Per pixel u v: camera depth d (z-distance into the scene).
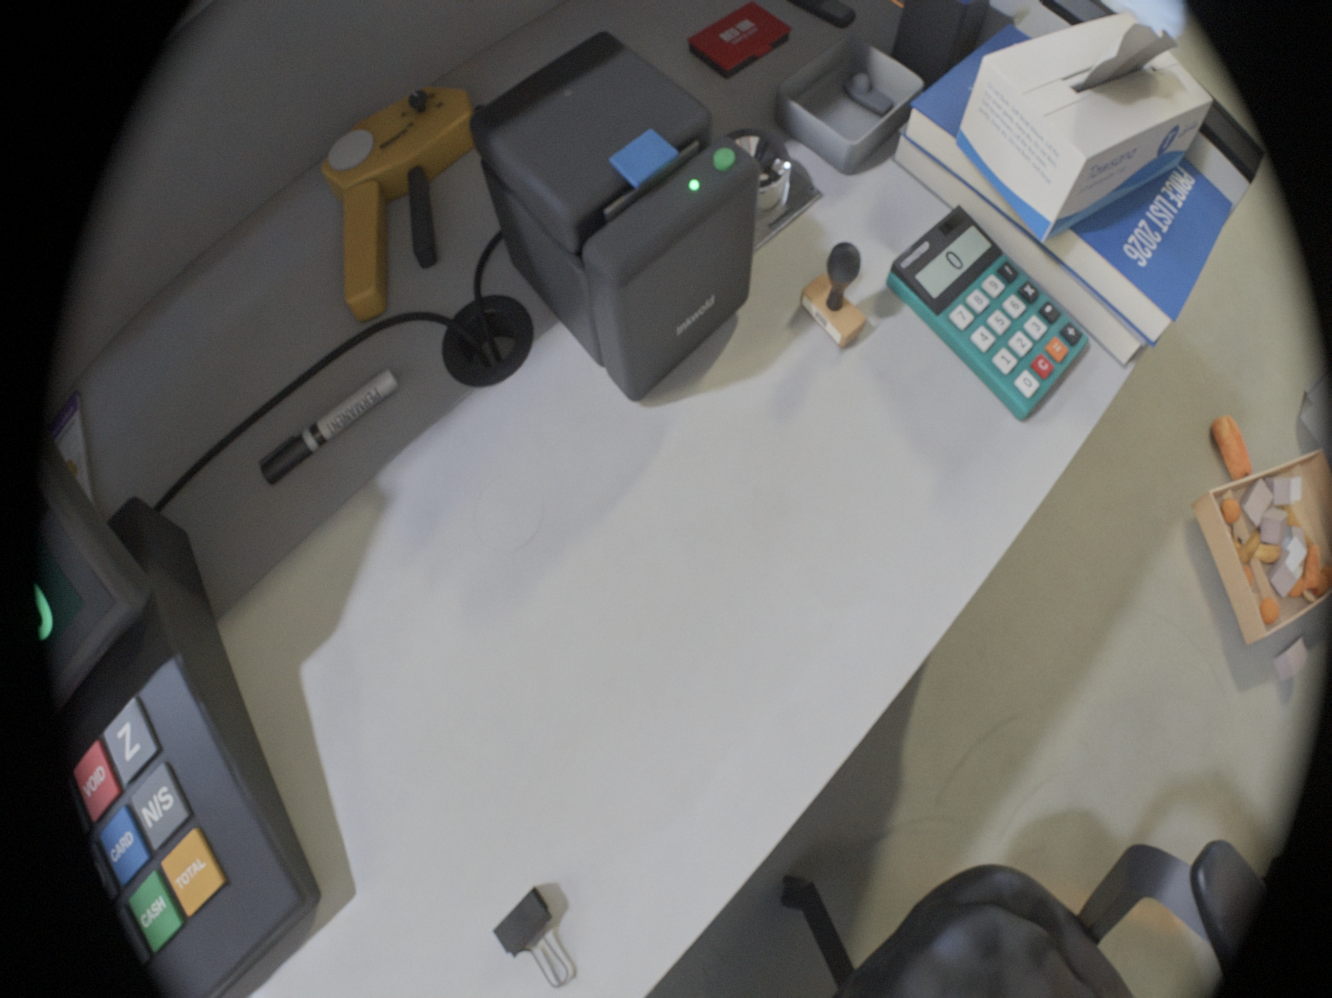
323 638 0.429
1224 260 1.557
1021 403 0.470
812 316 0.522
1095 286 0.488
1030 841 1.047
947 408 0.488
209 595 0.442
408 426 0.492
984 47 0.568
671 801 0.387
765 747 0.398
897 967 0.569
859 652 0.419
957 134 0.516
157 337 0.541
